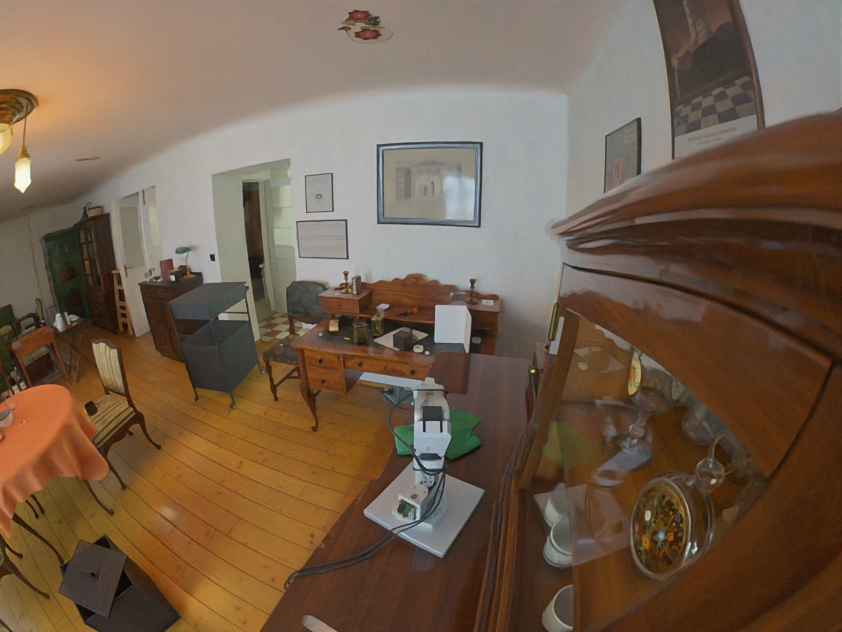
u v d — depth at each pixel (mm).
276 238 4103
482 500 562
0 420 618
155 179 2688
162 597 736
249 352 2659
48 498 921
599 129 1104
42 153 1064
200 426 2075
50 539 672
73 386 2193
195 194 2597
